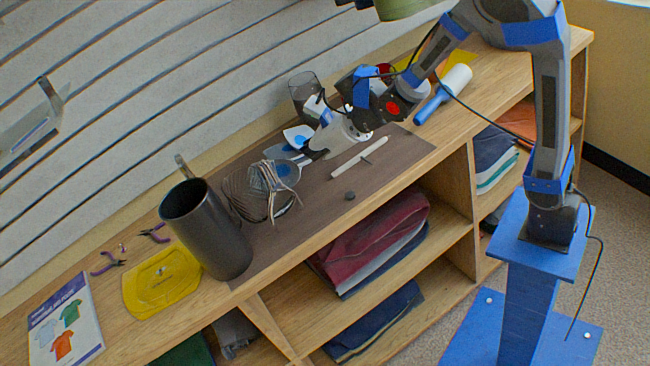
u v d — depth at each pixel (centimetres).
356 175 83.1
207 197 63.5
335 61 104.5
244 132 103.4
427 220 110.9
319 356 123.6
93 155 82.7
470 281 125.8
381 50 113.1
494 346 114.2
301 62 101.0
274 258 73.5
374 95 64.8
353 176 83.1
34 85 68.6
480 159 105.5
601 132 138.8
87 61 72.9
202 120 94.7
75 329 73.2
